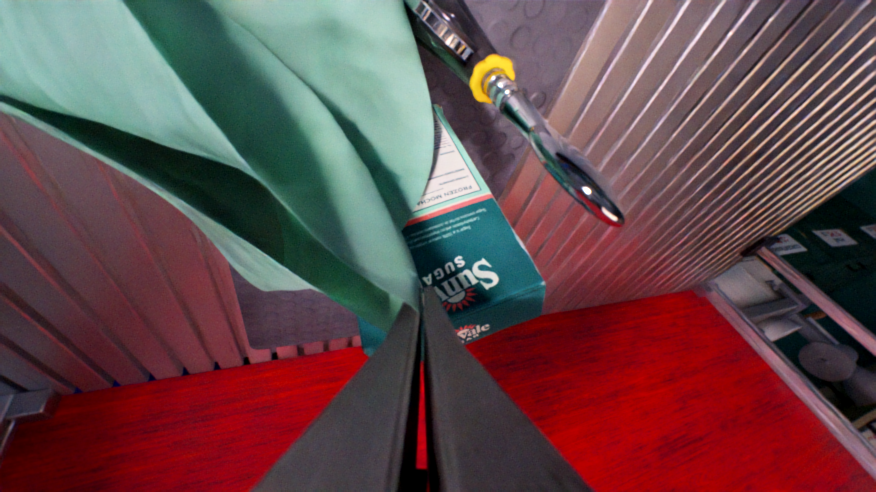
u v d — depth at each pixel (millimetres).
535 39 243
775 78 356
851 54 364
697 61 307
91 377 394
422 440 475
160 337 390
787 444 634
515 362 600
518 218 415
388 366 61
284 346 474
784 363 744
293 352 495
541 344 642
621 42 274
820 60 356
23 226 237
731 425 630
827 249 1527
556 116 306
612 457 530
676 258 678
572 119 326
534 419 539
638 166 402
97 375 395
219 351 434
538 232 447
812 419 693
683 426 602
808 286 688
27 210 229
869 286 2052
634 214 488
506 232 171
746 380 719
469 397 54
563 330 679
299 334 457
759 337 783
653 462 542
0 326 297
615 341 696
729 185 515
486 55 123
